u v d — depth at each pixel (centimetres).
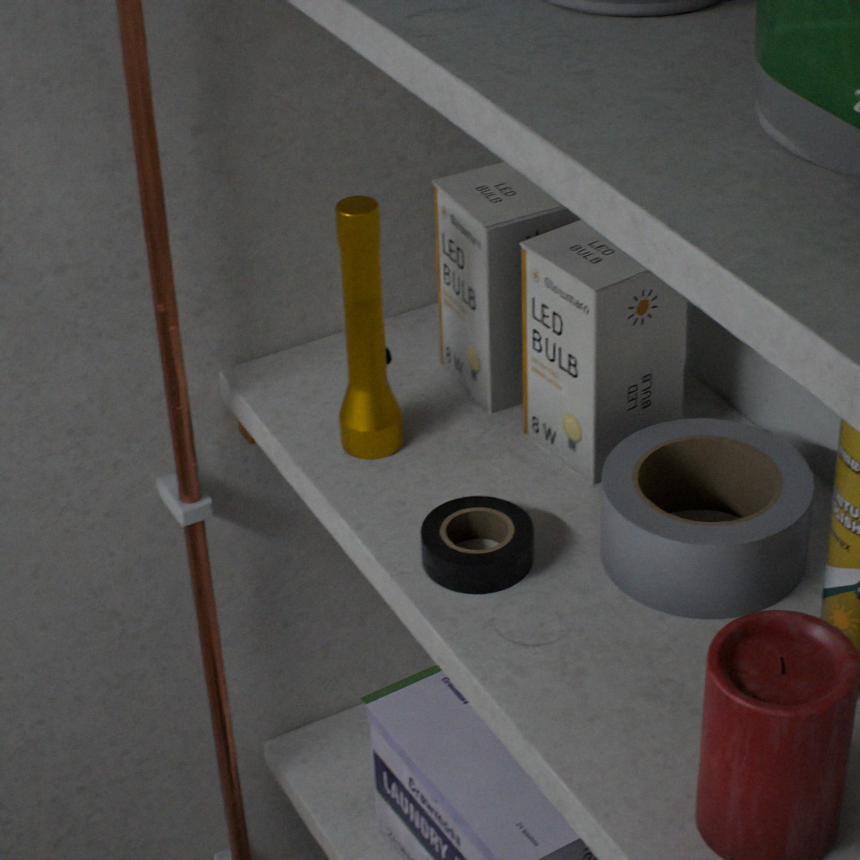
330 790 130.6
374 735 121.3
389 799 122.8
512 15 80.1
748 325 60.3
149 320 113.1
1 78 100.6
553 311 102.6
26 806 126.8
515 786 113.9
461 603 97.2
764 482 99.5
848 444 83.4
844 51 62.4
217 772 134.4
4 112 101.6
